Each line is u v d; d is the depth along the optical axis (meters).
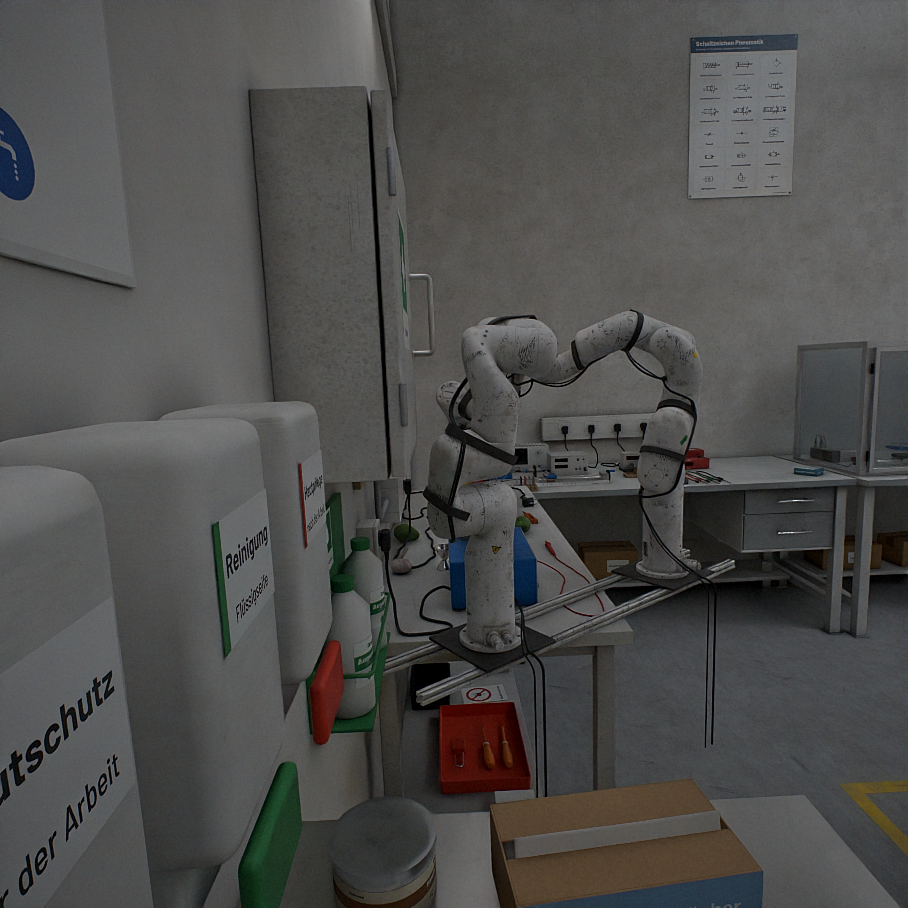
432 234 3.435
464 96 3.333
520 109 3.349
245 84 0.649
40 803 0.143
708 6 3.294
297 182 0.671
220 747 0.264
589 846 0.548
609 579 1.505
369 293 0.691
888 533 3.567
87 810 0.162
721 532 3.192
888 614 3.239
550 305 3.507
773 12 3.306
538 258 3.467
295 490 0.413
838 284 3.526
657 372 3.577
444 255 3.453
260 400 0.654
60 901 0.150
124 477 0.241
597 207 3.433
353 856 0.565
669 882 0.509
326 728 0.446
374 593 1.011
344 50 1.458
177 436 0.251
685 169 3.414
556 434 3.552
